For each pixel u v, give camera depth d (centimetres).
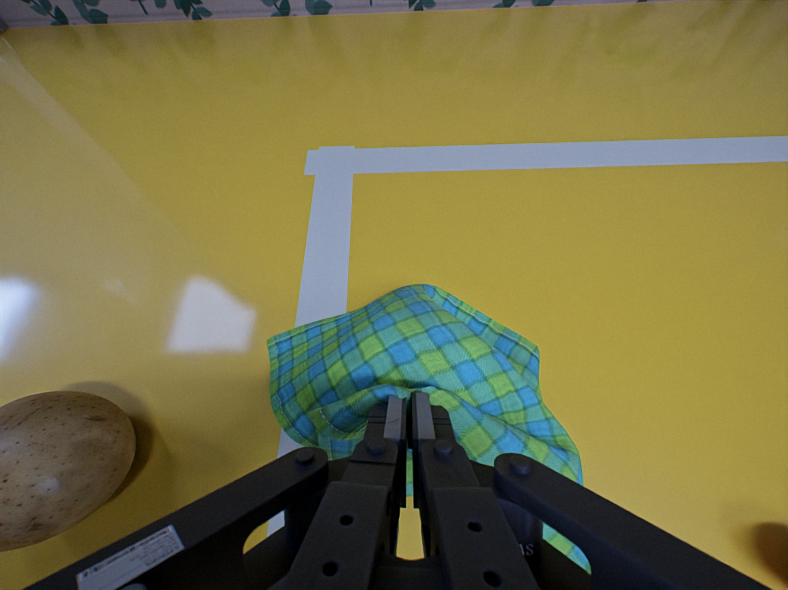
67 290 25.4
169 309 24.4
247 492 7.0
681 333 22.5
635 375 21.2
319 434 15.6
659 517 17.4
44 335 23.6
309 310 24.0
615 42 42.7
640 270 25.1
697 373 21.1
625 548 5.5
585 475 18.5
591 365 21.6
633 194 29.1
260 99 38.0
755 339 22.2
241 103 37.7
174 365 22.2
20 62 43.7
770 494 17.8
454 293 24.5
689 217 27.7
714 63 39.6
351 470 7.7
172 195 30.4
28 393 21.5
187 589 5.6
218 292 25.0
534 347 21.0
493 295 24.4
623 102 36.1
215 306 24.4
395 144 33.4
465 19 46.9
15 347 23.1
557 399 20.5
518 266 25.6
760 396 20.4
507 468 7.7
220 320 23.8
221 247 27.2
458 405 13.9
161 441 19.9
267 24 47.6
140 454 19.5
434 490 6.3
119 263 26.6
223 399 21.0
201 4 47.2
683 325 22.8
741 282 24.4
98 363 22.4
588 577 6.9
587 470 18.6
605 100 36.3
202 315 24.1
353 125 35.1
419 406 11.3
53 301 25.0
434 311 18.0
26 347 23.1
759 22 44.5
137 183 31.3
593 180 30.1
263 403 20.8
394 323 17.5
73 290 25.4
